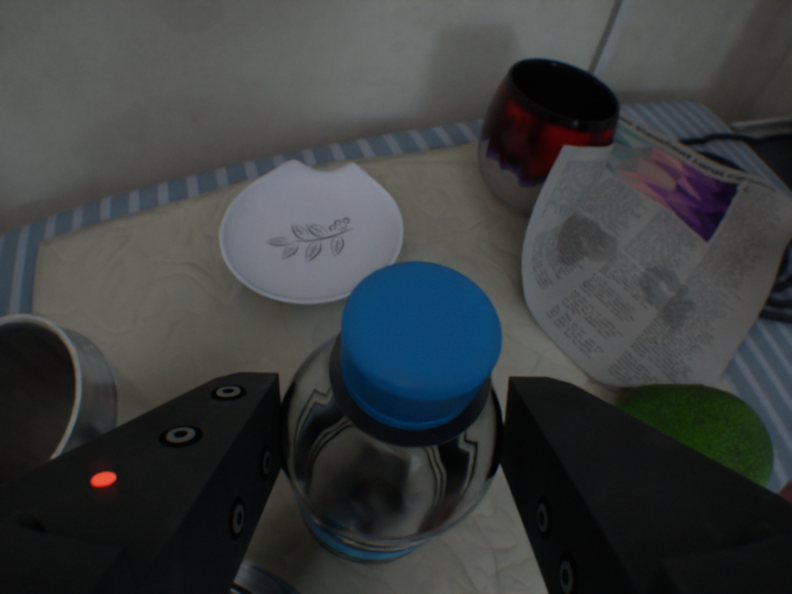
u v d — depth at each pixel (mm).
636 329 265
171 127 314
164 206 294
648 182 344
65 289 251
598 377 243
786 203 299
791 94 514
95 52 245
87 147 296
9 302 244
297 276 260
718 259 301
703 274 292
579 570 58
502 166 274
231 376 108
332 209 292
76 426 103
